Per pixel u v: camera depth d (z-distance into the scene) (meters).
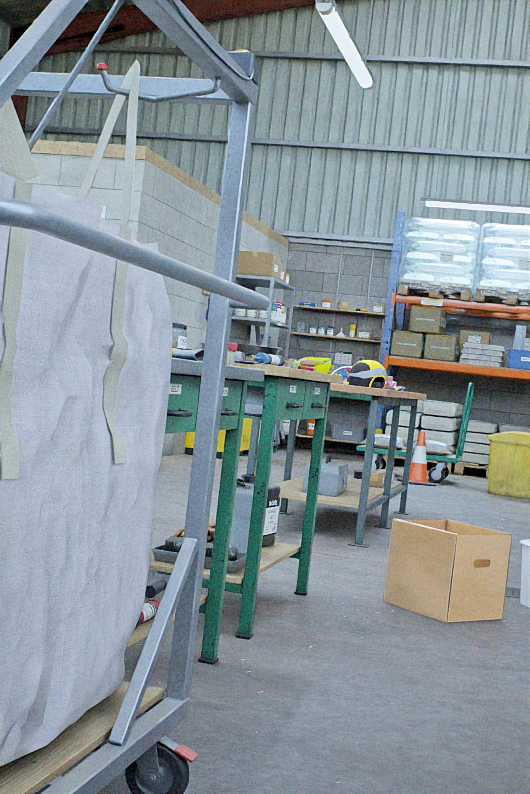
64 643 1.673
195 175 14.688
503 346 13.367
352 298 13.832
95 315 1.731
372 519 7.127
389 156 14.049
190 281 1.631
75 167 9.155
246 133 2.102
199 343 10.939
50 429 1.536
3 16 14.822
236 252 2.122
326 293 13.915
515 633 4.050
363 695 3.008
